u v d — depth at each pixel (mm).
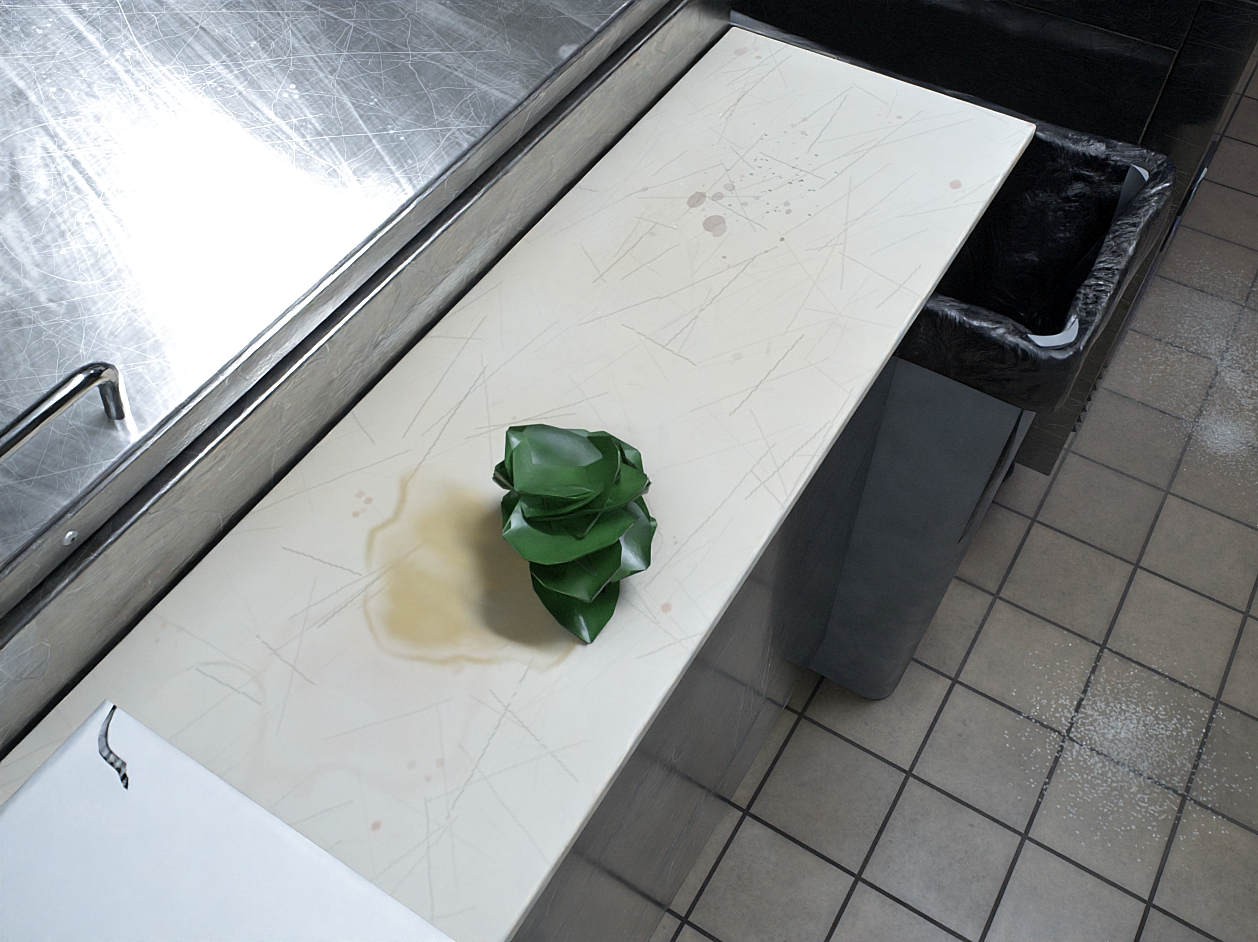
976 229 1169
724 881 1396
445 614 532
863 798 1457
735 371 623
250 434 550
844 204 706
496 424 603
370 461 589
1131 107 1096
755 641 952
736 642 879
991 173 722
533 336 641
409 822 473
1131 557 1672
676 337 639
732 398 611
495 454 590
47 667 497
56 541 469
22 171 529
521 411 608
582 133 708
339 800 479
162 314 517
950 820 1438
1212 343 1930
